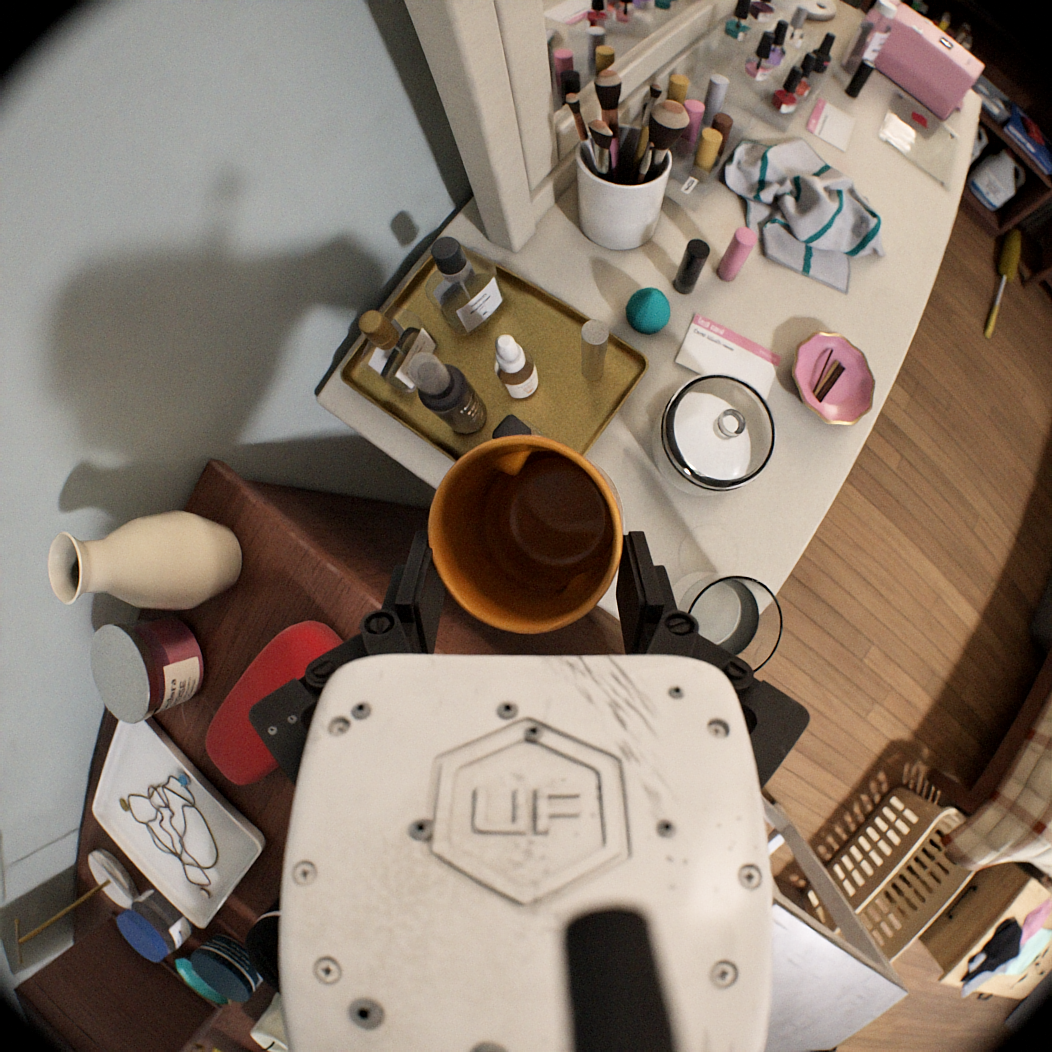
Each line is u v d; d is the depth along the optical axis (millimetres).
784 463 421
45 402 201
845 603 1128
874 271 406
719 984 58
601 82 268
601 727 102
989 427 1066
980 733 1068
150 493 341
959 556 1086
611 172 329
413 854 79
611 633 1190
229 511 368
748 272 422
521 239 428
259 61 171
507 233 406
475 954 64
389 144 318
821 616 1135
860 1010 404
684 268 384
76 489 261
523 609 186
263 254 300
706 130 349
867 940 546
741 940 64
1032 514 1046
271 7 142
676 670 115
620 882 75
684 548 431
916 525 1103
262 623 365
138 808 384
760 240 418
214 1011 371
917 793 1093
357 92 249
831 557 1132
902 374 1102
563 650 670
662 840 81
